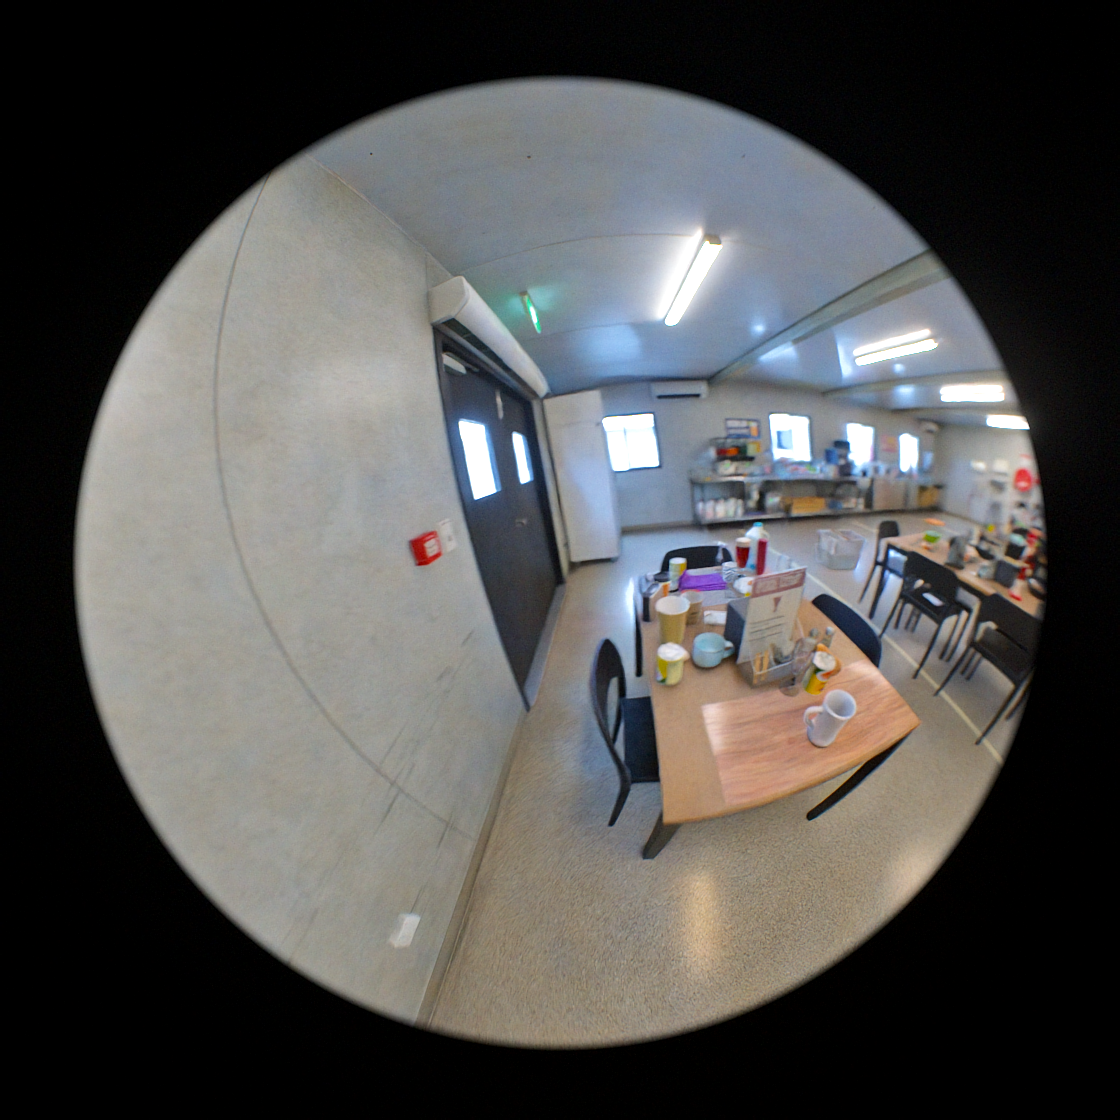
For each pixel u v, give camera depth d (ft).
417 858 1.304
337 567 1.581
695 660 2.427
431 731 2.266
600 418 9.549
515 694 4.598
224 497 0.676
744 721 1.630
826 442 11.178
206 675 0.470
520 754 4.024
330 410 1.412
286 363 0.887
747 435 12.556
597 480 10.498
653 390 12.203
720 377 10.273
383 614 2.014
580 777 3.441
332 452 1.504
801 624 2.391
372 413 1.891
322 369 1.224
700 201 1.118
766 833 1.621
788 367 7.647
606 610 8.269
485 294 3.756
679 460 14.015
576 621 8.000
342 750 1.219
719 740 1.564
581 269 3.307
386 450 2.134
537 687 5.659
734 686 2.009
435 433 2.968
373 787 1.328
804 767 1.016
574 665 6.183
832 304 2.255
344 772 1.148
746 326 5.051
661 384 11.926
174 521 0.369
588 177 1.000
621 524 15.994
